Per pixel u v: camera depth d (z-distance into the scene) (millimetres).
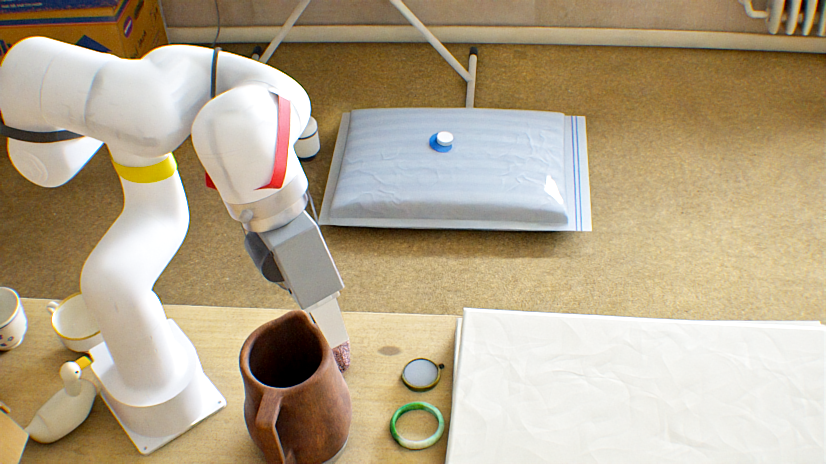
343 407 1170
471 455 1186
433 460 1216
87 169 2832
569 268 2457
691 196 2614
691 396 1226
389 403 1281
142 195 1146
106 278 1086
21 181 2813
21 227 2674
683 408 1214
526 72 3039
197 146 859
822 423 1183
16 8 2743
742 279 2398
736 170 2677
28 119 919
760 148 2737
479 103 2941
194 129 856
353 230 2592
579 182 2590
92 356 1265
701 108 2875
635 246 2497
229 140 839
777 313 2315
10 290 1364
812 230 2501
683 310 2340
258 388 1097
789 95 2902
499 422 1217
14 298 1370
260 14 3169
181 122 881
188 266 2533
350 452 1231
